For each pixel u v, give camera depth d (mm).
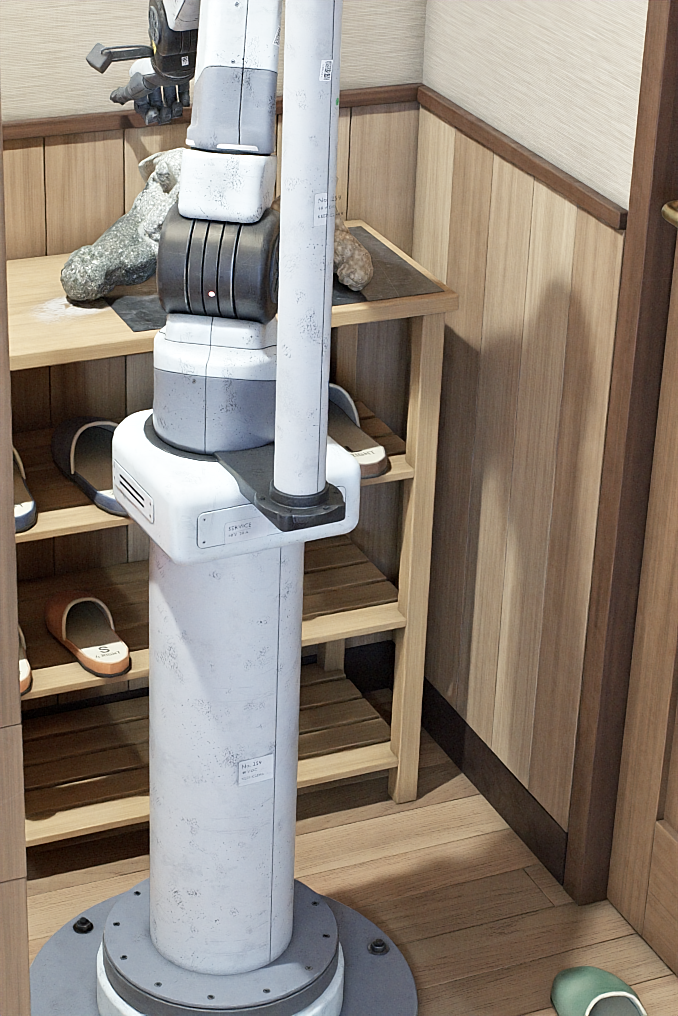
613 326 2708
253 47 2291
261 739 2522
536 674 3038
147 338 2732
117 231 2813
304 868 3083
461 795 3254
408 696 3150
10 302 2813
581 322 2777
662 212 2526
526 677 3066
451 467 3180
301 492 2269
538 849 3113
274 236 2325
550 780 3048
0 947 1571
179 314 2354
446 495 3210
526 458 2967
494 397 3025
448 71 3017
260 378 2361
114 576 3174
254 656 2469
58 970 2797
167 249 2316
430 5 3036
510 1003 2844
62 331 2735
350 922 2903
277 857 2615
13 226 2931
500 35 2869
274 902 2640
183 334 2355
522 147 2846
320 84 2084
